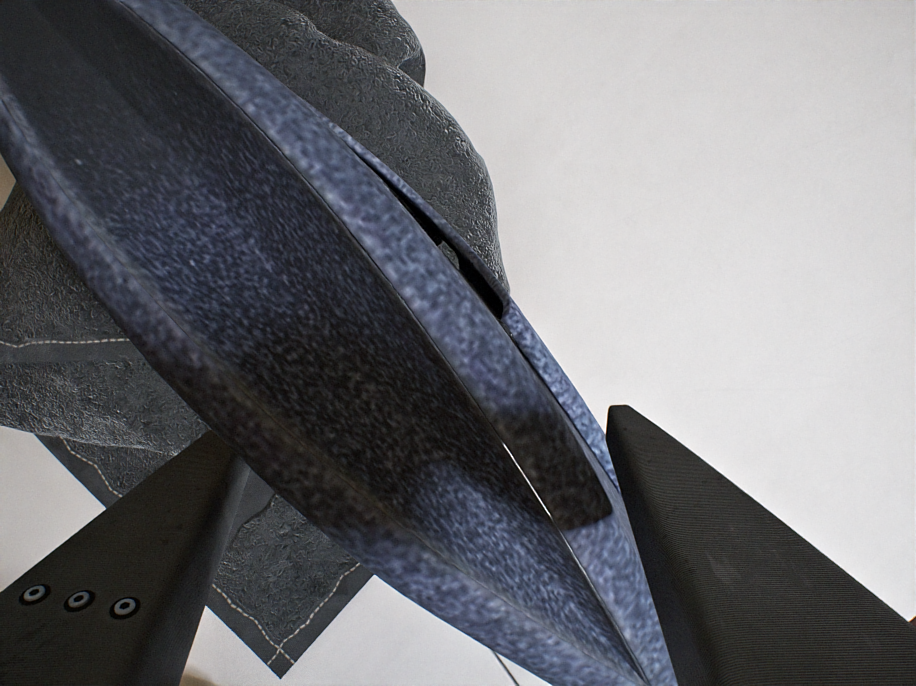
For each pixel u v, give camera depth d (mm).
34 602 102
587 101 322
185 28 127
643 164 318
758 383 307
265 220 138
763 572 105
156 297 123
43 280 280
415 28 329
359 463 128
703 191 316
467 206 285
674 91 321
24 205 287
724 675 91
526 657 137
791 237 312
